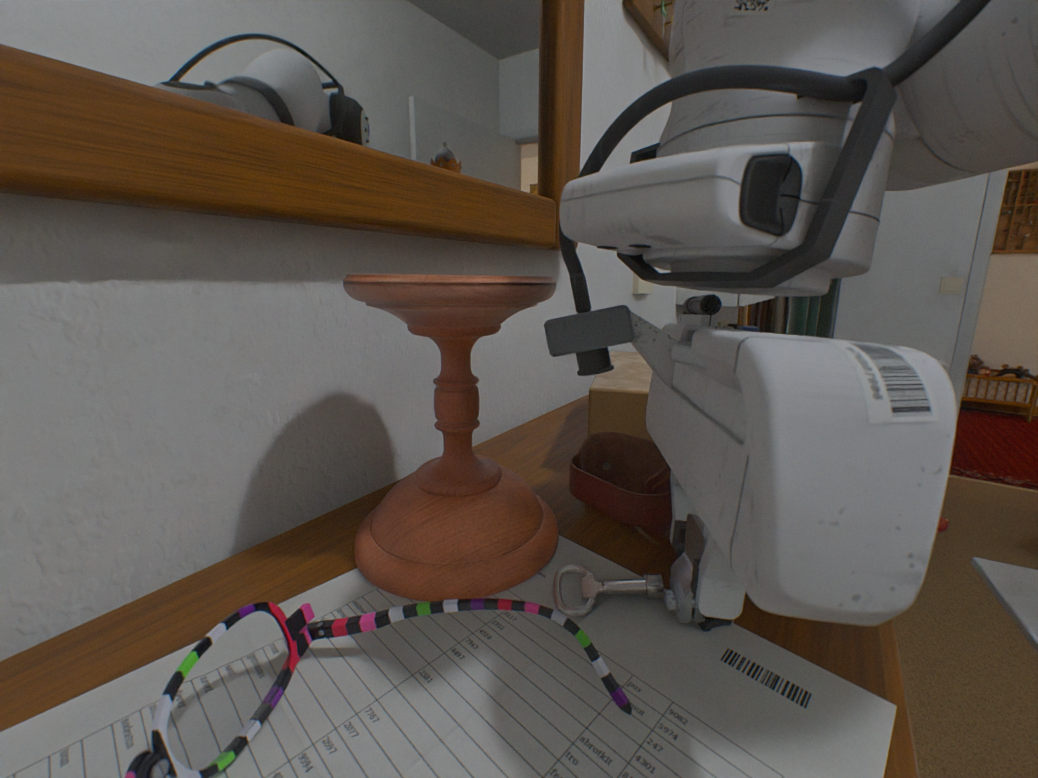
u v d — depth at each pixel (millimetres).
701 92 171
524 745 166
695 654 207
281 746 164
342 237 330
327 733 169
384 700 182
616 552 283
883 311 2302
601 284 701
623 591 240
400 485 287
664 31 750
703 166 122
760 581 117
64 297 215
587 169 186
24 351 206
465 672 196
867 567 111
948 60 165
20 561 213
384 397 379
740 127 158
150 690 186
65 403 220
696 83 154
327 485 344
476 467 283
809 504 112
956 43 162
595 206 149
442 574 239
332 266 326
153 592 243
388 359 378
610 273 724
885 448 111
